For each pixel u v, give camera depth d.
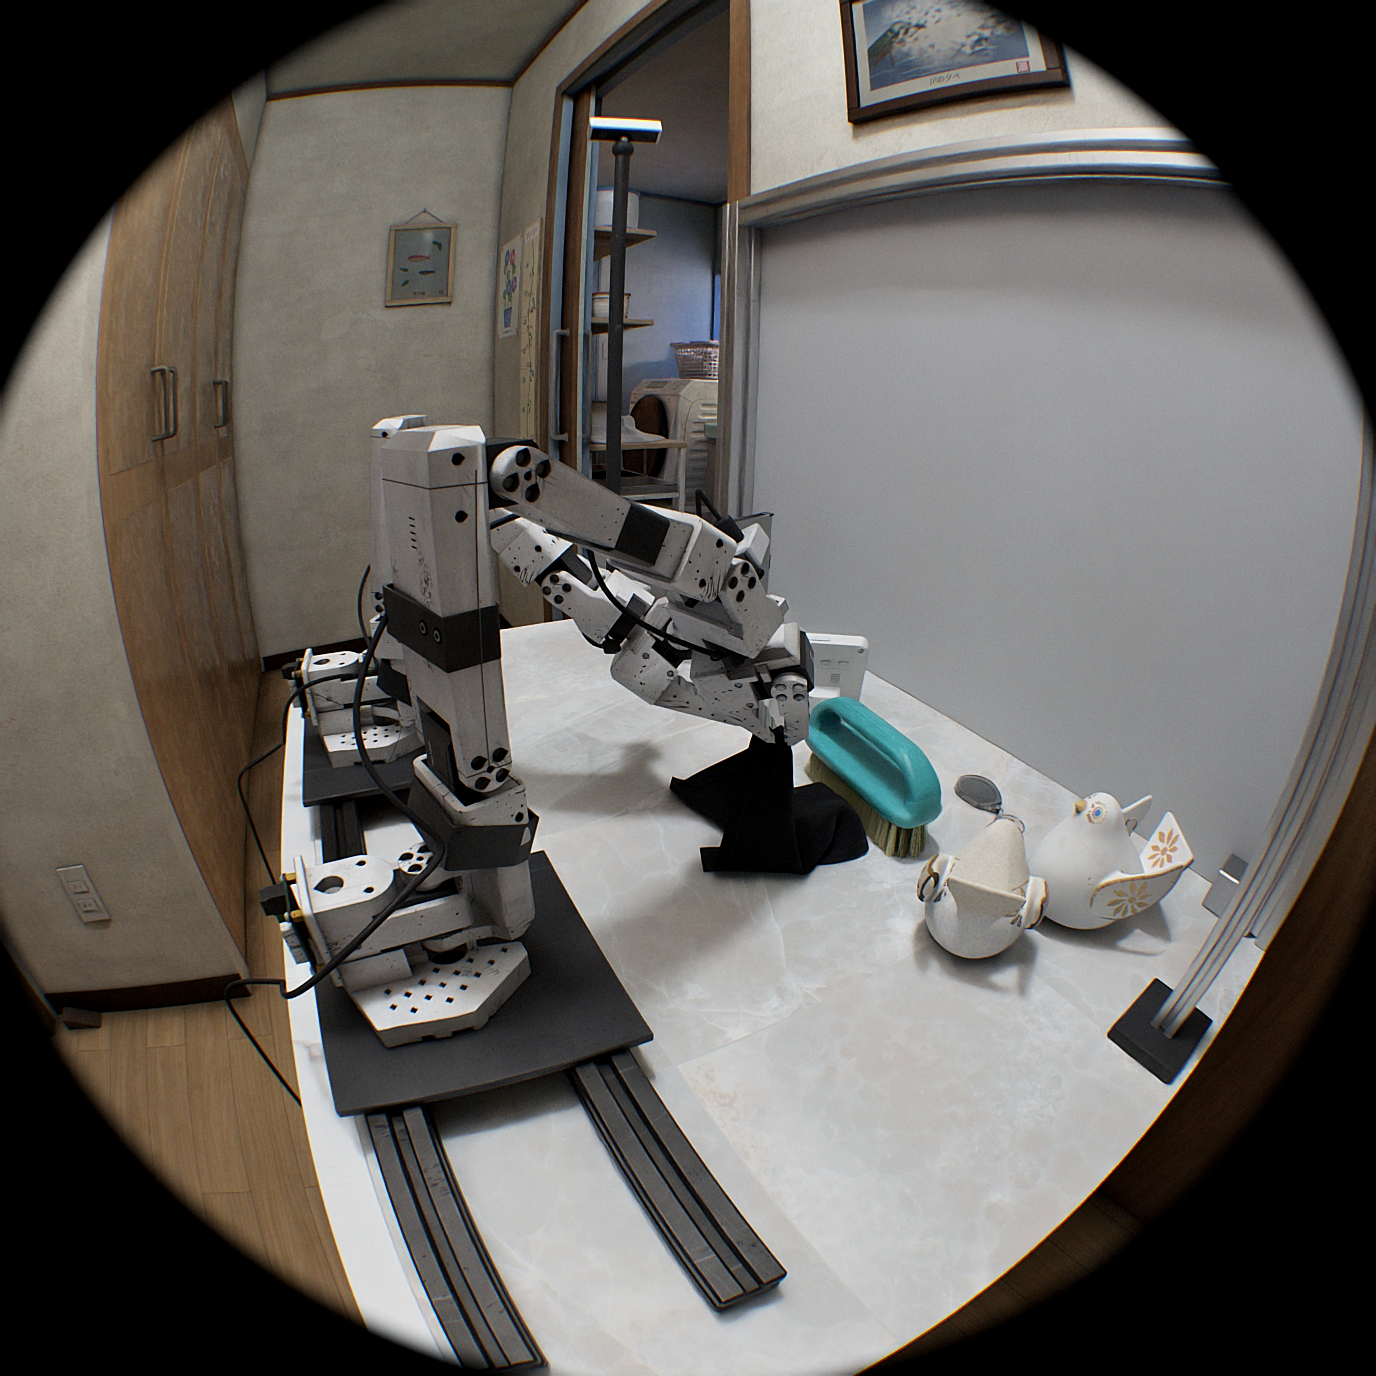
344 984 0.278
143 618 0.897
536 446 0.246
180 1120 0.678
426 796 0.281
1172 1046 0.252
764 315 0.807
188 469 1.302
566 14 1.350
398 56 1.440
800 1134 0.260
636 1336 0.153
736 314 0.800
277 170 1.629
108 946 0.816
